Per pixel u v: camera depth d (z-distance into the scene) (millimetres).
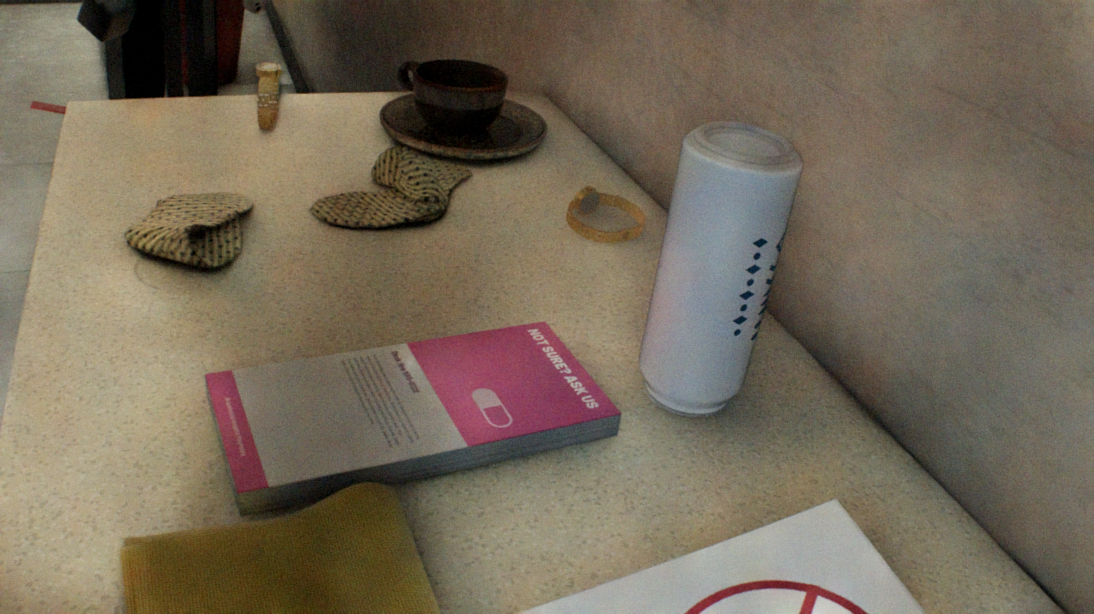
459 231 716
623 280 683
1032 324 458
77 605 368
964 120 490
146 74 1969
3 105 2684
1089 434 428
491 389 520
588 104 940
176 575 383
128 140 787
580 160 875
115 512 418
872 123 559
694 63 746
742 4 675
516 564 430
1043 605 442
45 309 551
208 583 383
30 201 2178
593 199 766
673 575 394
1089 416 428
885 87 545
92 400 485
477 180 804
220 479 449
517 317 620
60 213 659
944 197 509
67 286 577
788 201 484
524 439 491
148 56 2013
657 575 395
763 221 480
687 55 755
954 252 505
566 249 714
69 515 411
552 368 546
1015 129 457
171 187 719
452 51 1365
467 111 838
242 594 382
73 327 540
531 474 486
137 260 617
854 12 564
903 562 460
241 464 439
